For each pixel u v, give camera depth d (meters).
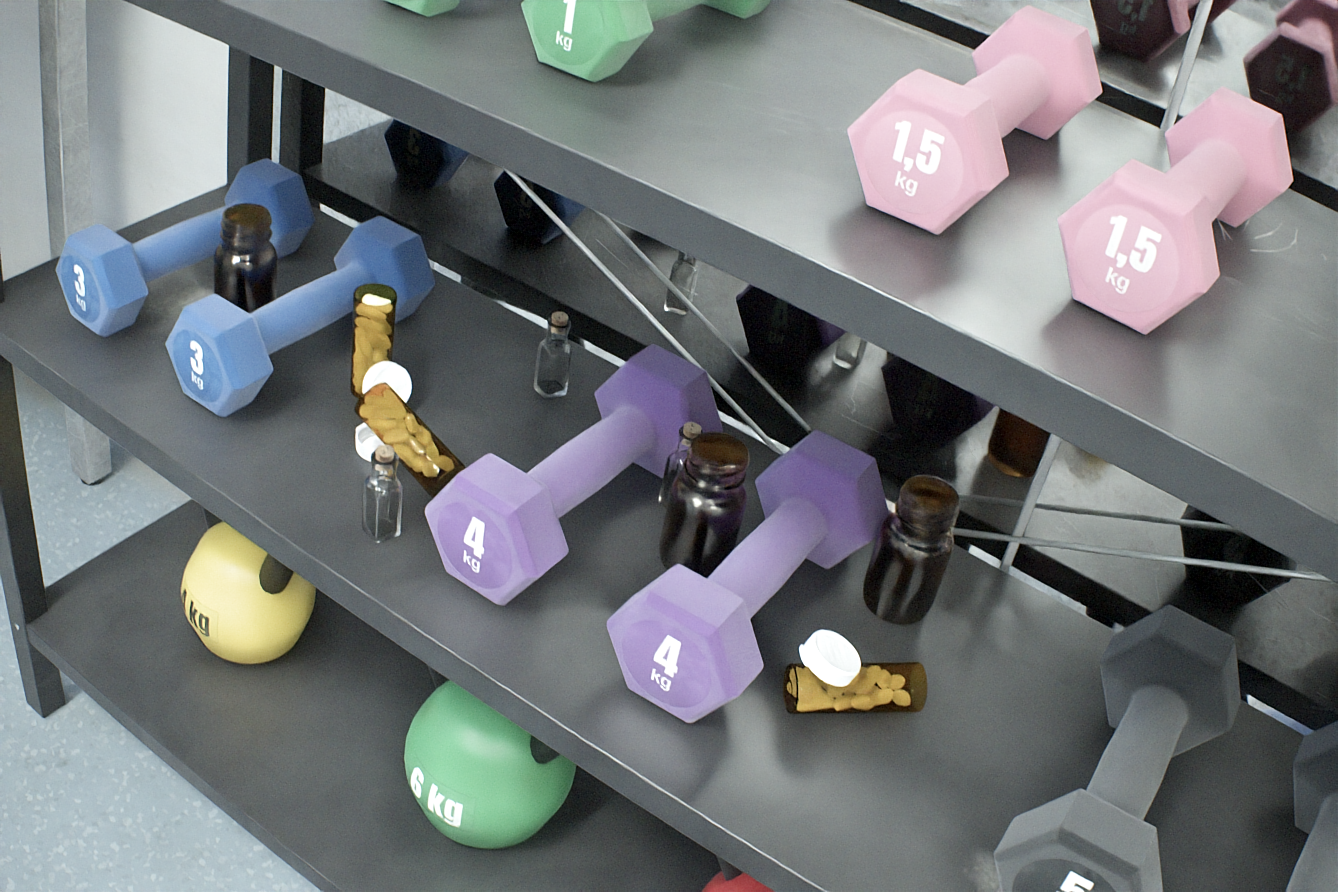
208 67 1.253
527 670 0.809
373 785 1.131
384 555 0.868
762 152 0.628
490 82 0.648
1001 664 0.870
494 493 0.813
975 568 0.943
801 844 0.735
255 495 0.894
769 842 0.733
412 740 1.075
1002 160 0.576
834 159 0.635
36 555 1.177
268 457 0.926
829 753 0.791
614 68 0.669
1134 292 0.539
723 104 0.666
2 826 1.168
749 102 0.674
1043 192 0.646
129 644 1.207
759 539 0.848
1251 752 0.833
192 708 1.162
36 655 1.231
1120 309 0.545
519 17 0.723
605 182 0.598
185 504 1.367
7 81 1.476
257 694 1.188
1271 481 0.478
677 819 0.756
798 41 0.757
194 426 0.940
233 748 1.136
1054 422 0.520
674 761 0.770
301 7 0.697
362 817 1.103
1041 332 0.536
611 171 0.594
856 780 0.777
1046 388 0.516
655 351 0.958
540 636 0.833
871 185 0.590
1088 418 0.510
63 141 1.292
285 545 0.869
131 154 1.383
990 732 0.821
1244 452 0.491
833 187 0.610
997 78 0.633
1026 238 0.602
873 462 0.895
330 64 0.665
